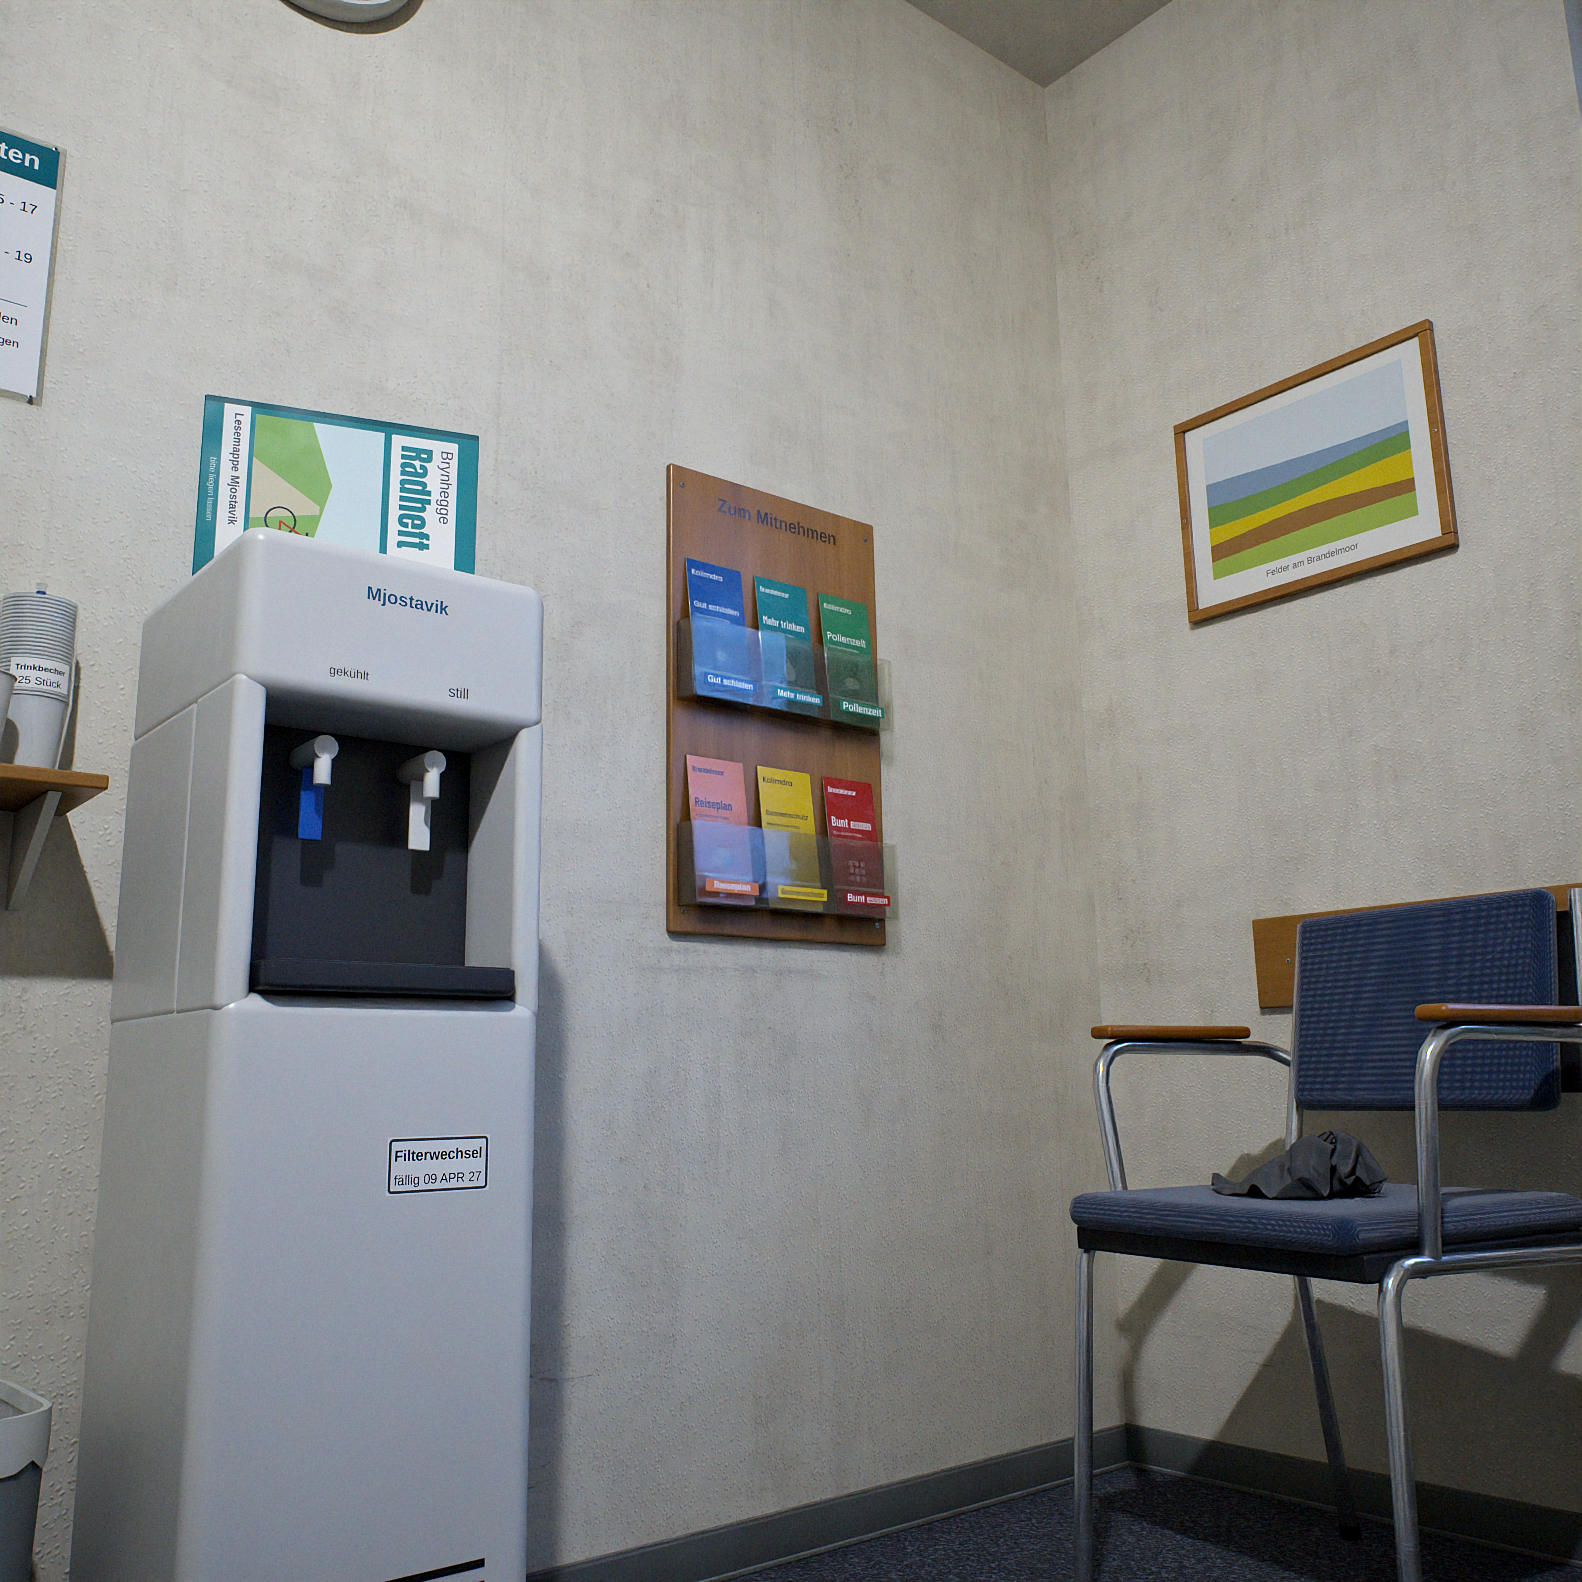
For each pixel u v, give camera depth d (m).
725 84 2.321
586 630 1.967
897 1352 2.098
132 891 1.435
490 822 1.465
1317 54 2.411
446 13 1.995
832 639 2.226
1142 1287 2.389
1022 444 2.655
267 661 1.282
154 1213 1.266
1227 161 2.528
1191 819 2.424
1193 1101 2.356
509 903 1.414
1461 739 2.084
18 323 1.557
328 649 1.321
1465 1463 1.960
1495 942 1.790
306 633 1.310
